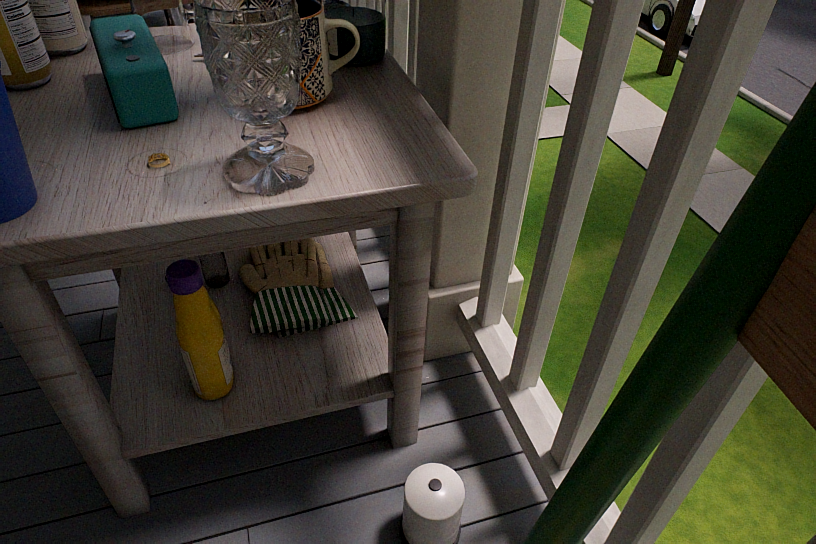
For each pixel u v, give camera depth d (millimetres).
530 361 787
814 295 152
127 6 1058
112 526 799
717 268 172
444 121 764
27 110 640
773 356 167
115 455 721
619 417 218
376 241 1290
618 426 219
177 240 514
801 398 160
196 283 691
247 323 901
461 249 905
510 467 886
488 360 875
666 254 513
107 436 695
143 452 739
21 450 881
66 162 562
